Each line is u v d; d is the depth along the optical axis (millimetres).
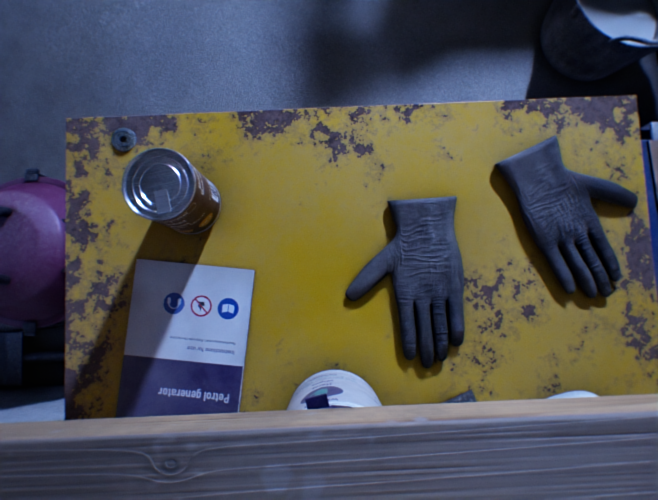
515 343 544
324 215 557
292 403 456
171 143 564
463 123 566
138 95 1520
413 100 1518
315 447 195
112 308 547
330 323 546
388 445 195
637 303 548
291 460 194
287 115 567
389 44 1534
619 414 196
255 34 1537
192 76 1525
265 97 1519
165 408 534
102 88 1522
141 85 1523
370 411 213
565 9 1316
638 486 193
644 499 193
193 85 1523
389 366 542
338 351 543
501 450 195
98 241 554
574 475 194
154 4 1546
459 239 554
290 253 553
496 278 550
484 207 557
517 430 195
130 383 537
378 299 548
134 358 539
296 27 1539
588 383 540
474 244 554
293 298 548
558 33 1393
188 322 543
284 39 1536
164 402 535
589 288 538
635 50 1257
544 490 193
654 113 1514
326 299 548
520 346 544
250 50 1533
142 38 1536
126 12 1544
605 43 1266
